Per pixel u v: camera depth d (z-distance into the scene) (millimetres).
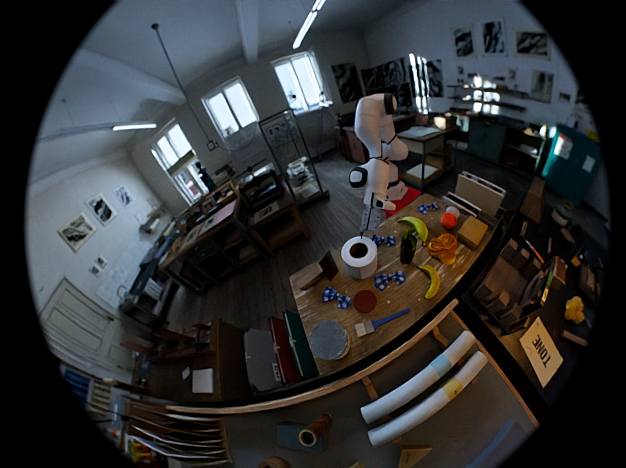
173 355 575
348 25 2352
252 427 260
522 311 172
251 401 843
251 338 824
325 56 3181
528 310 150
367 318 489
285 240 2141
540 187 293
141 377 462
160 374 516
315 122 4367
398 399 223
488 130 1556
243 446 194
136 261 2048
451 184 1946
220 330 779
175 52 1044
